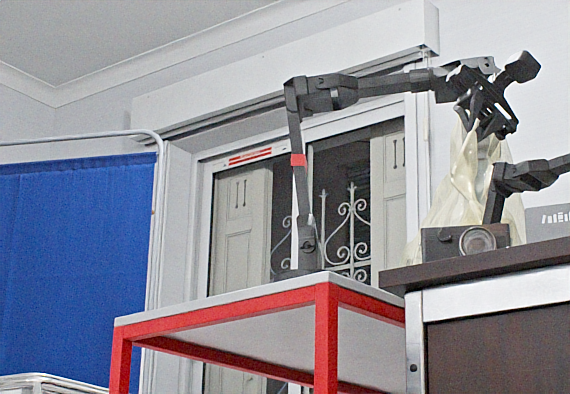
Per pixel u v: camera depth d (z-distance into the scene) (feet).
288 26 17.176
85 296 11.574
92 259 11.703
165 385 16.844
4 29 18.161
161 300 17.145
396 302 5.255
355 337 5.918
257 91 16.543
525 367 4.375
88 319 11.474
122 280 11.497
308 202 6.082
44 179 12.201
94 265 11.672
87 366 11.292
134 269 11.509
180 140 17.913
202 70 18.153
